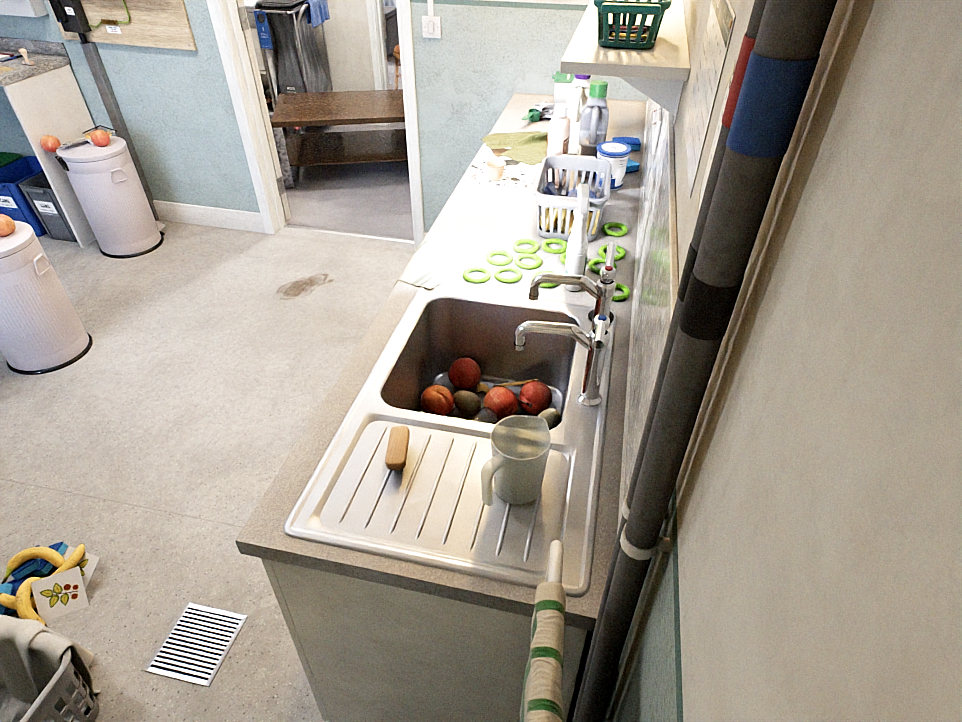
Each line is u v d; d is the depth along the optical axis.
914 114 0.236
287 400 2.546
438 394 1.492
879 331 0.235
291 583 1.070
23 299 2.482
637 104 2.720
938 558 0.180
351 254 3.483
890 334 0.227
